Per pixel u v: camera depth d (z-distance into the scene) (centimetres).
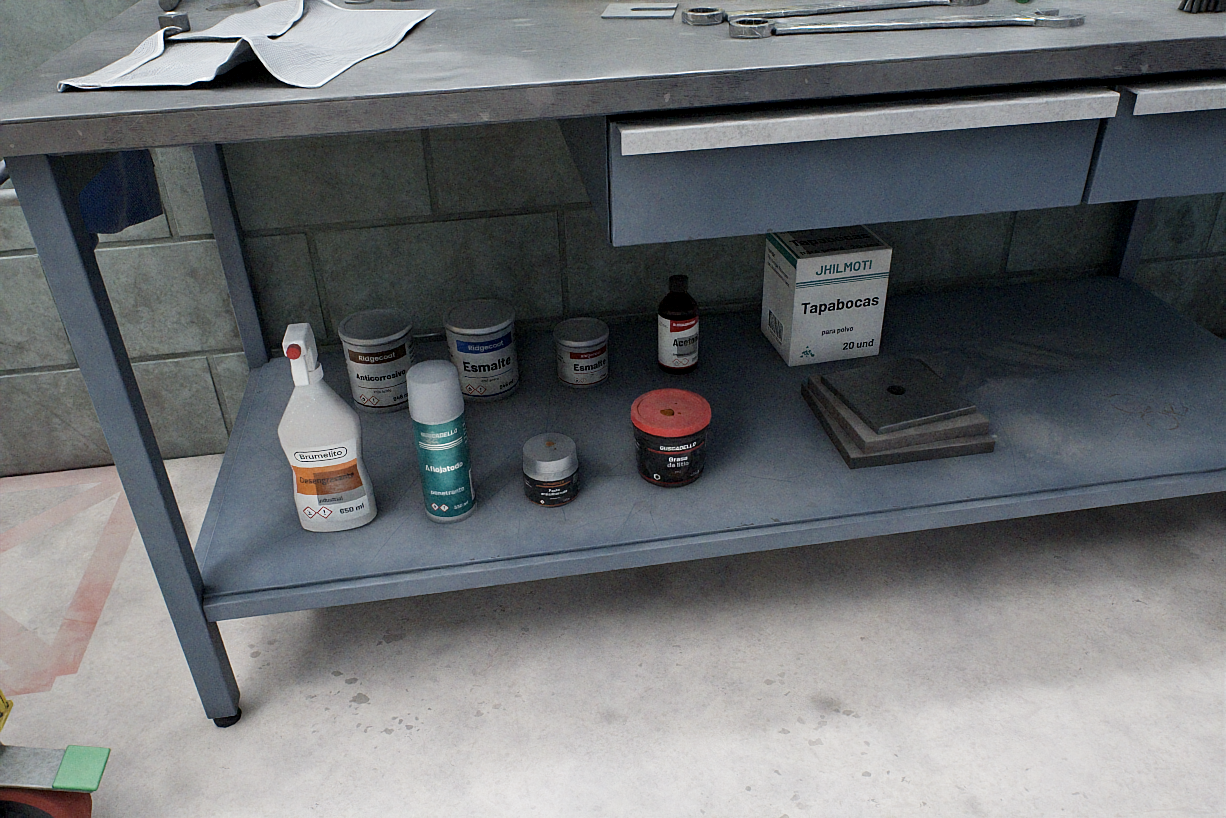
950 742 114.4
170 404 164.5
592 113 85.4
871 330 150.8
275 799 110.5
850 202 96.3
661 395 126.9
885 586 137.3
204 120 80.7
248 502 125.4
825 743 114.8
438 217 155.3
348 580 112.9
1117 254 174.3
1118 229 173.3
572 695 122.2
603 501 123.2
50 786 96.3
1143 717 116.6
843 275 144.6
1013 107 90.8
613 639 130.2
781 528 118.5
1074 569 139.1
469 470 118.8
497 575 114.3
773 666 125.3
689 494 123.9
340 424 112.6
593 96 84.7
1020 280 178.5
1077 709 117.9
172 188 146.2
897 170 95.3
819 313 147.2
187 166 144.9
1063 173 98.4
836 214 96.8
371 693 123.5
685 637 130.1
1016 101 90.7
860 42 93.1
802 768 111.9
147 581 143.0
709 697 121.2
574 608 135.5
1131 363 148.8
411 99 82.4
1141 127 97.1
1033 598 134.4
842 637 129.2
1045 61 89.5
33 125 78.8
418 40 100.4
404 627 133.3
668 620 132.9
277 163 146.7
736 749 114.4
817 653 126.9
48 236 85.5
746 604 135.1
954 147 95.0
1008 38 92.6
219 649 114.7
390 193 151.8
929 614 132.4
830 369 150.0
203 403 165.4
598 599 136.9
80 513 157.7
